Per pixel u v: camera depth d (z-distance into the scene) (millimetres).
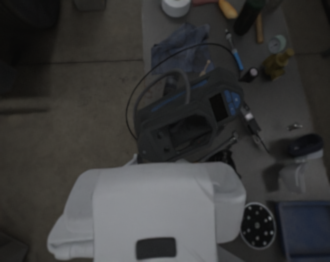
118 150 1525
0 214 1367
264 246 589
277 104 750
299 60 1829
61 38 1779
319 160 697
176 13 821
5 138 1511
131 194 76
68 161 1485
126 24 1853
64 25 1819
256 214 613
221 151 637
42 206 1393
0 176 1435
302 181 573
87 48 1763
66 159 1489
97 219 77
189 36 771
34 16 1446
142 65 1740
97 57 1742
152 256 77
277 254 609
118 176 81
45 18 1591
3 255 1132
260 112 737
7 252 1168
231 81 241
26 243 1326
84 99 1628
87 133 1551
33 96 1615
